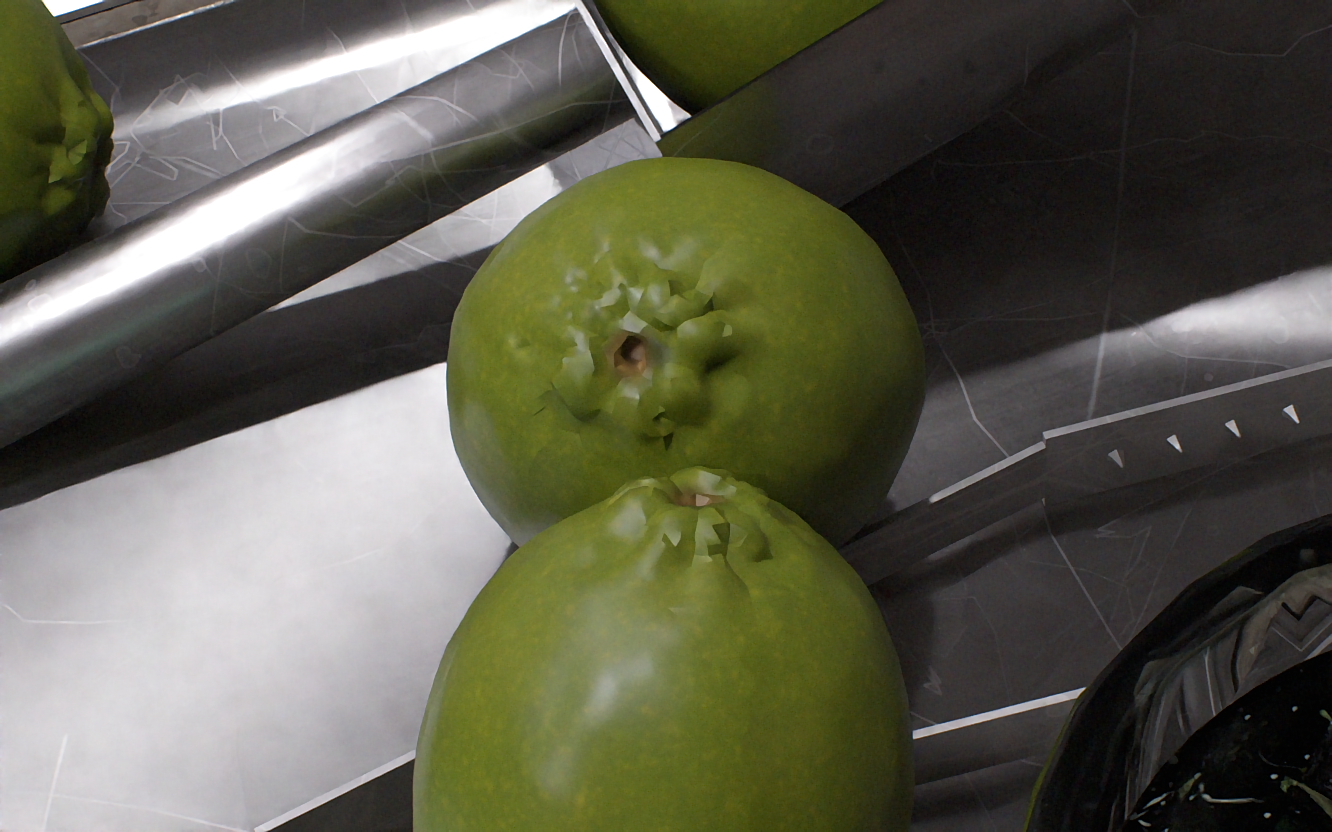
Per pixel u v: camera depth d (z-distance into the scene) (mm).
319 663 413
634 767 316
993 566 414
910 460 426
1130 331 438
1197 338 436
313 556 424
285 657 414
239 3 478
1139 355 435
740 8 405
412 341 447
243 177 427
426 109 425
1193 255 445
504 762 322
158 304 423
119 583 424
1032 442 427
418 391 441
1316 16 473
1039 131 463
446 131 424
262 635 417
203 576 424
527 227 371
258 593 421
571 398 353
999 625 408
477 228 460
